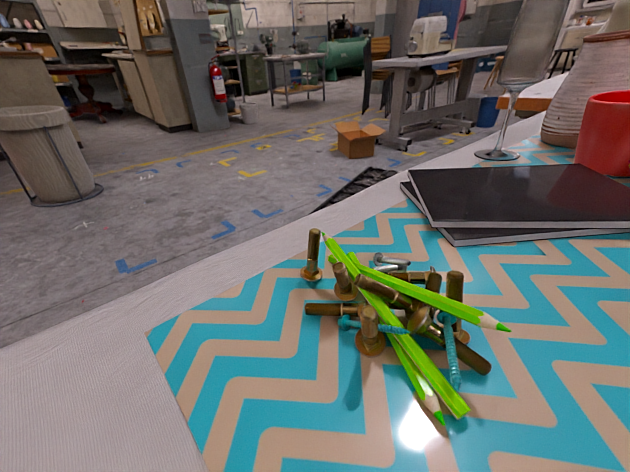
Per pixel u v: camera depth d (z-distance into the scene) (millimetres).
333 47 7901
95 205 2417
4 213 2366
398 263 301
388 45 4425
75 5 5374
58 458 198
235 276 329
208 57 4011
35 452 202
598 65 537
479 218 364
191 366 240
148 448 197
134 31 3797
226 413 209
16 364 257
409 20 5533
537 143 627
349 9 8582
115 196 2547
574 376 221
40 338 277
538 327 255
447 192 427
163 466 189
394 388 216
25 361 258
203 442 196
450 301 218
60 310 1464
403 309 263
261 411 208
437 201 406
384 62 2927
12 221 2251
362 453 186
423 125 3409
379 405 207
